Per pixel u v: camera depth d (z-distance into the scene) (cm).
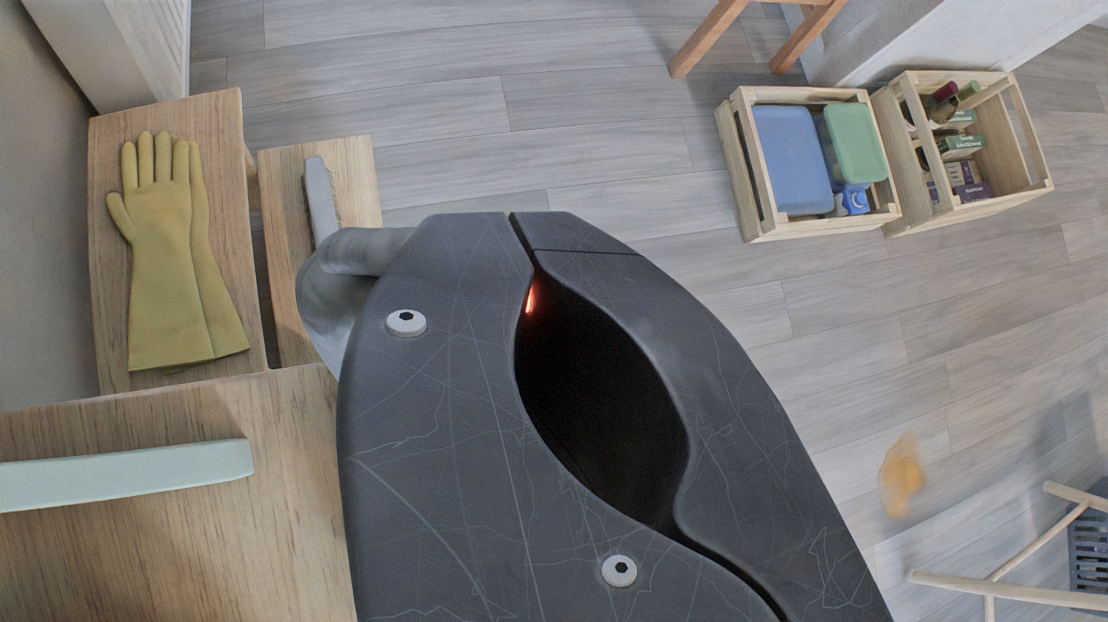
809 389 143.1
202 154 80.2
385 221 129.7
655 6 153.2
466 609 7.1
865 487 142.1
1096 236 181.6
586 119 143.1
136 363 72.4
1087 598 97.1
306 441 37.1
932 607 140.8
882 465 144.1
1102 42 210.9
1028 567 150.4
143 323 73.3
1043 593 107.0
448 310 10.9
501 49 142.0
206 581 34.0
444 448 8.7
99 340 72.9
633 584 7.6
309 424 37.3
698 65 152.5
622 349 11.2
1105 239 183.1
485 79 139.8
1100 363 171.4
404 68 136.4
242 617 34.1
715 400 9.9
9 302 58.6
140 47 78.5
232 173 80.7
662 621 7.3
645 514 10.9
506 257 12.6
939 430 149.8
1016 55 141.4
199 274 77.3
